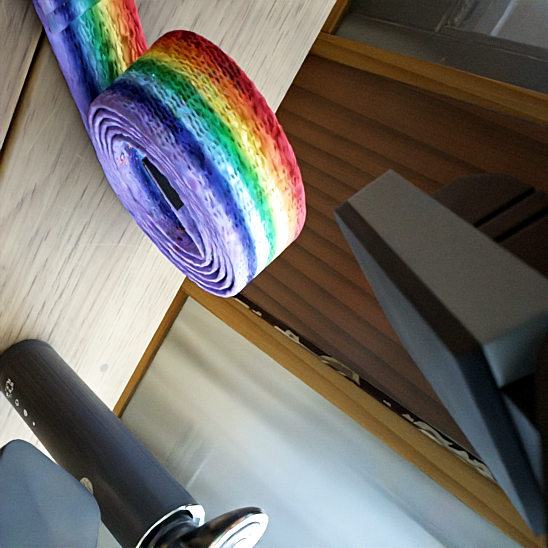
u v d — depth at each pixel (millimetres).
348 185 305
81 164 228
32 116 203
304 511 374
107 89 184
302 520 375
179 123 169
